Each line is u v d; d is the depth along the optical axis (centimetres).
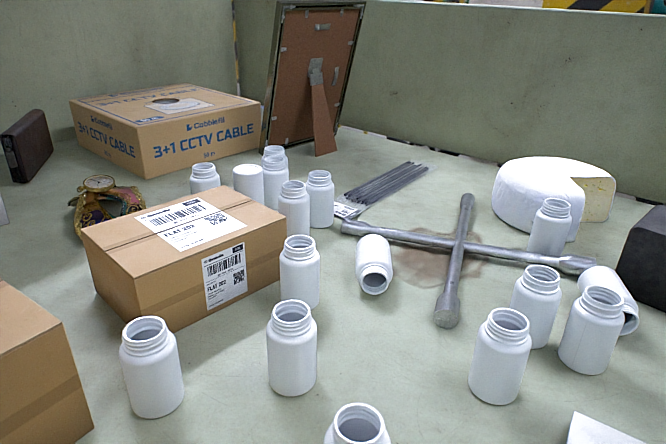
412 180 95.1
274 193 79.5
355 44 106.8
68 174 93.1
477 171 100.7
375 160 105.1
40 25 100.9
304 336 42.5
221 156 103.5
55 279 61.4
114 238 53.4
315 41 98.0
